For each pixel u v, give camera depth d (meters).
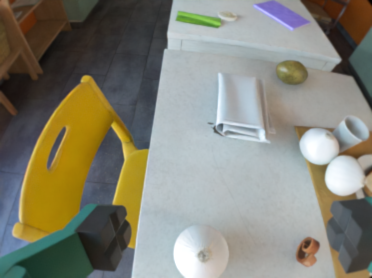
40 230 0.343
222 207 0.382
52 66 1.599
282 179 0.424
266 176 0.425
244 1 0.884
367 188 0.404
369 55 1.653
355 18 2.206
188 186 0.398
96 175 1.152
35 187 0.357
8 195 1.030
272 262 0.336
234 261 0.334
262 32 0.741
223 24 0.741
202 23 0.722
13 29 1.177
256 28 0.752
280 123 0.506
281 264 0.335
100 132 0.594
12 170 1.108
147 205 0.372
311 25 0.839
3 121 1.278
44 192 0.380
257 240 0.355
